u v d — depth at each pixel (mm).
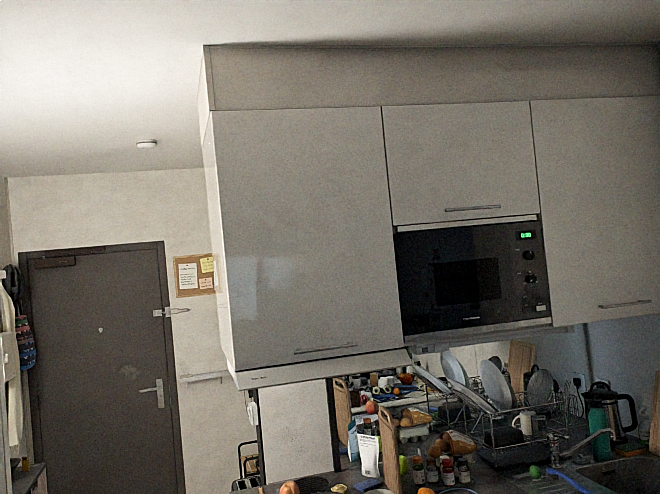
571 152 2319
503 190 2238
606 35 2302
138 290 4231
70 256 4090
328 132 2075
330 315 2048
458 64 2226
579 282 2302
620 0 1968
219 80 2000
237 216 1983
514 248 2239
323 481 2508
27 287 4039
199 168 4378
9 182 4059
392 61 2160
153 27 1812
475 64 2244
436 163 2174
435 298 2148
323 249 2052
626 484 2492
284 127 2036
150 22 1774
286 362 2003
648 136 2411
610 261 2341
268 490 2515
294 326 2015
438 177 2173
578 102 2336
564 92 2336
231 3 1696
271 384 1923
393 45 2158
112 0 1615
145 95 2485
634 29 2268
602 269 2331
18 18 1676
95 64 2078
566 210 2302
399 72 2165
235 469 4350
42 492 2857
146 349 4227
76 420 4095
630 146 2387
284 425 2612
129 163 3947
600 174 2347
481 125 2226
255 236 1995
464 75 2231
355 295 2074
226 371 4299
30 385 4028
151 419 4216
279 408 2610
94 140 3205
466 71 2233
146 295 4243
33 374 4035
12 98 2373
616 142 2372
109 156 3661
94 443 4117
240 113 2000
